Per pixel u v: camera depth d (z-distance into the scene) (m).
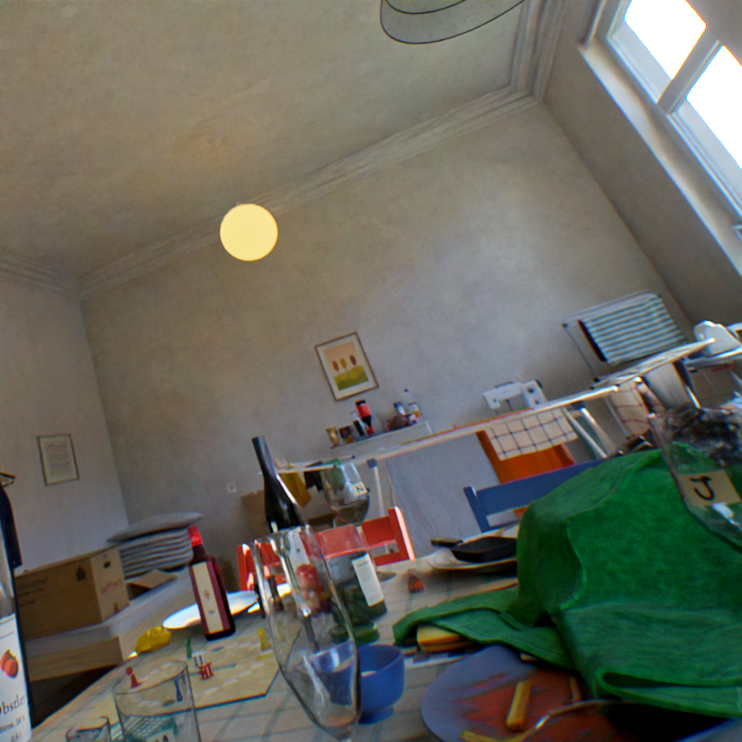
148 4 3.222
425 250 5.305
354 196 5.711
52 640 3.772
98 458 5.787
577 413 4.099
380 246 5.480
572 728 0.451
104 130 4.181
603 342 4.057
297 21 3.687
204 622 1.057
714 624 0.496
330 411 5.276
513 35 4.514
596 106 4.250
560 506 0.698
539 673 0.554
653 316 3.958
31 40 3.227
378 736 0.549
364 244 5.546
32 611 3.889
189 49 3.648
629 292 4.593
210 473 5.576
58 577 3.885
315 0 3.558
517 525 1.111
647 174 3.976
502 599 0.759
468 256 5.143
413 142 5.528
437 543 1.123
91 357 6.458
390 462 2.588
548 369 4.680
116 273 6.519
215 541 5.391
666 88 3.555
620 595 0.605
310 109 4.690
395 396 5.088
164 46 3.562
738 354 2.549
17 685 0.748
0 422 4.787
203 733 0.673
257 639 0.959
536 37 4.478
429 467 2.529
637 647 0.489
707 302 3.972
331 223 5.734
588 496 0.686
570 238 4.858
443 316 5.098
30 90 3.590
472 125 5.384
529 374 4.724
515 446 2.425
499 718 0.498
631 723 0.433
